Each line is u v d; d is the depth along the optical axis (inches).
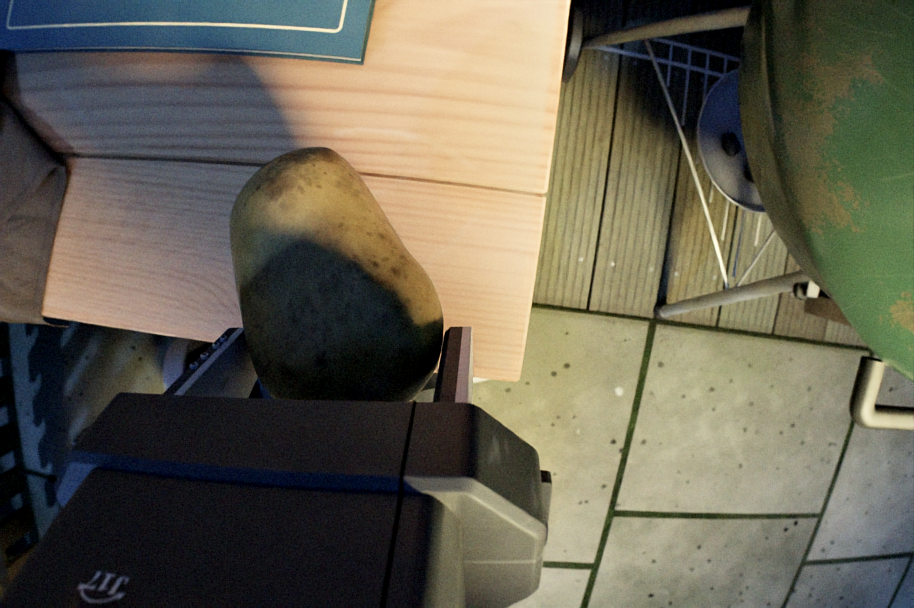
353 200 6.22
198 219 10.79
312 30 9.55
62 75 10.04
